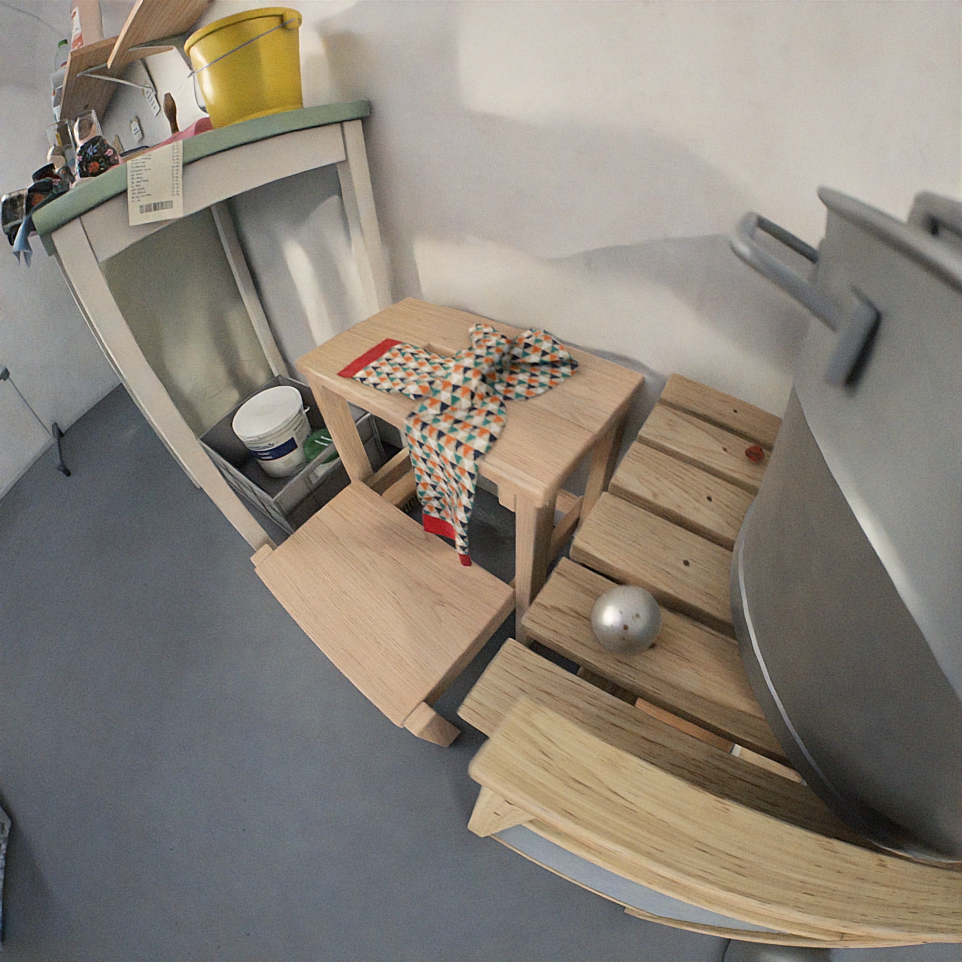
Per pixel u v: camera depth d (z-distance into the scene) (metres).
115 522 0.888
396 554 0.554
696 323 0.400
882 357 0.089
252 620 0.718
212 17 0.260
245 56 0.225
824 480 0.134
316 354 0.483
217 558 0.814
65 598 0.711
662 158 0.289
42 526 0.881
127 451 1.100
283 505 0.736
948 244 0.074
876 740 0.106
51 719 0.491
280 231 0.668
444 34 0.263
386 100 0.363
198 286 0.767
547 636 0.247
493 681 0.229
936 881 0.052
